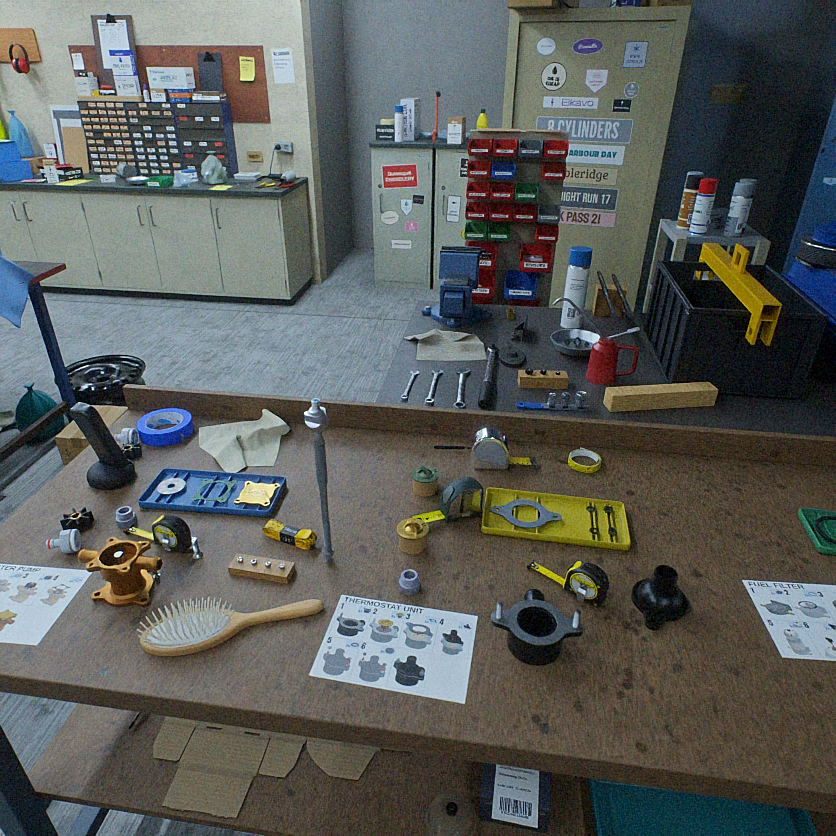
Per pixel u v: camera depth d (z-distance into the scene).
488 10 4.996
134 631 0.903
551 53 3.551
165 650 0.859
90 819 1.344
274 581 0.989
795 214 5.007
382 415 1.372
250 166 4.759
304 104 4.487
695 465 1.275
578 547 1.060
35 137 4.895
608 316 2.005
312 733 0.799
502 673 0.843
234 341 4.104
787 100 4.996
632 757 0.743
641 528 1.104
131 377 3.273
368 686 0.825
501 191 2.925
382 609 0.940
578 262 1.805
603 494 1.189
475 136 2.838
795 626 0.914
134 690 0.819
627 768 0.739
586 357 1.732
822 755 0.745
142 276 4.700
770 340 1.387
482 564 1.024
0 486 2.716
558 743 0.757
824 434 1.381
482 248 3.069
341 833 1.097
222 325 4.348
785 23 4.757
